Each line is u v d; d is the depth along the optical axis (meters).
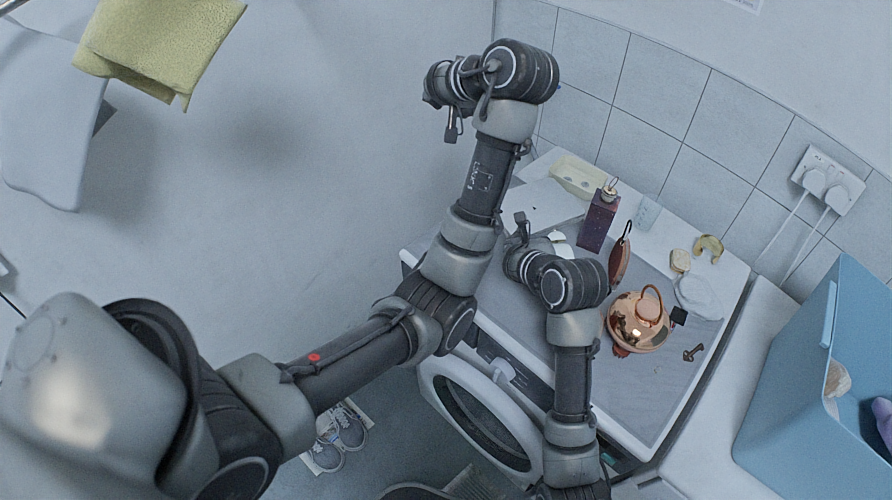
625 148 0.954
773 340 0.630
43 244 0.506
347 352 0.393
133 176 0.597
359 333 0.435
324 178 0.958
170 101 0.408
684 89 0.744
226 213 0.804
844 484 0.322
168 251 0.738
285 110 0.769
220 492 0.219
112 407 0.137
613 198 0.704
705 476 0.497
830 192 0.553
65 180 0.394
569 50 0.909
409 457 1.303
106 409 0.135
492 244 0.529
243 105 0.692
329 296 1.243
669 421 0.565
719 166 0.775
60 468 0.098
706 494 0.478
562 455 0.503
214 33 0.341
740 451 0.486
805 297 0.730
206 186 0.731
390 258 1.368
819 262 0.666
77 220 0.545
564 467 0.496
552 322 0.523
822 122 0.537
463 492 1.219
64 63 0.321
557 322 0.515
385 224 1.241
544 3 0.874
